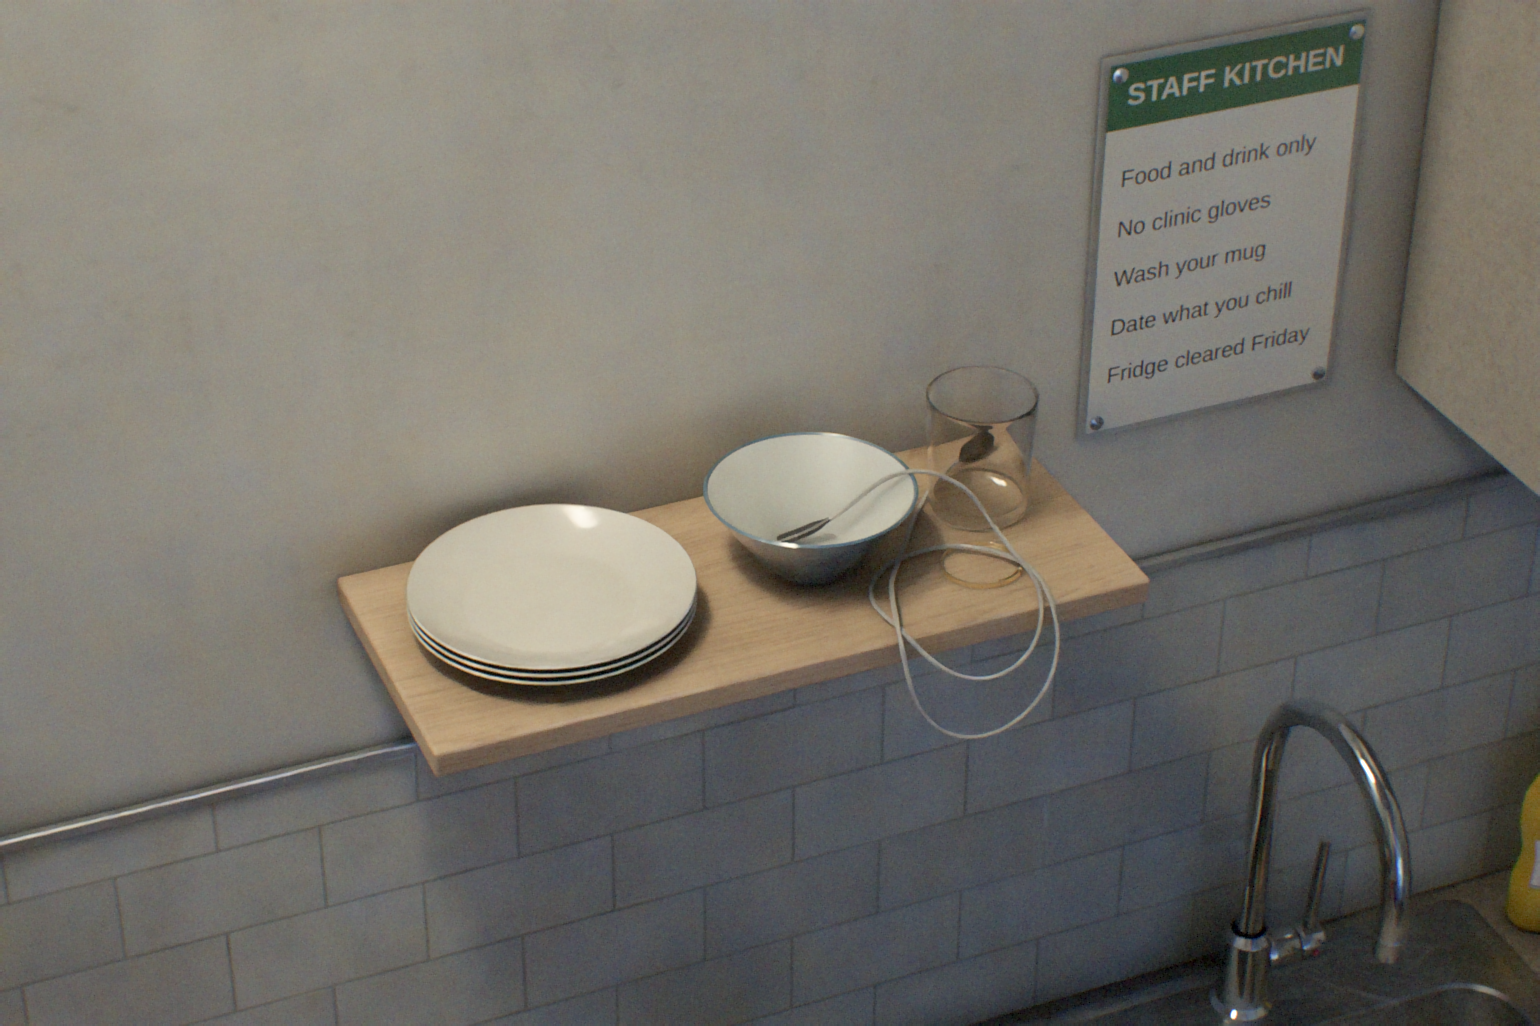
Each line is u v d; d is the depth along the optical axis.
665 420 2.250
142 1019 2.326
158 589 2.154
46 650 2.144
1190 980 2.724
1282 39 2.290
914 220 2.248
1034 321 2.337
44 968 2.268
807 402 2.292
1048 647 2.497
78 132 1.965
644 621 2.122
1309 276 2.414
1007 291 2.313
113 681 2.177
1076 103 2.253
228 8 1.963
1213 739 2.622
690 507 2.280
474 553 2.188
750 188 2.180
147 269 2.031
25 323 2.016
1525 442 2.351
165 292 2.044
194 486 2.125
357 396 2.140
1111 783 2.601
